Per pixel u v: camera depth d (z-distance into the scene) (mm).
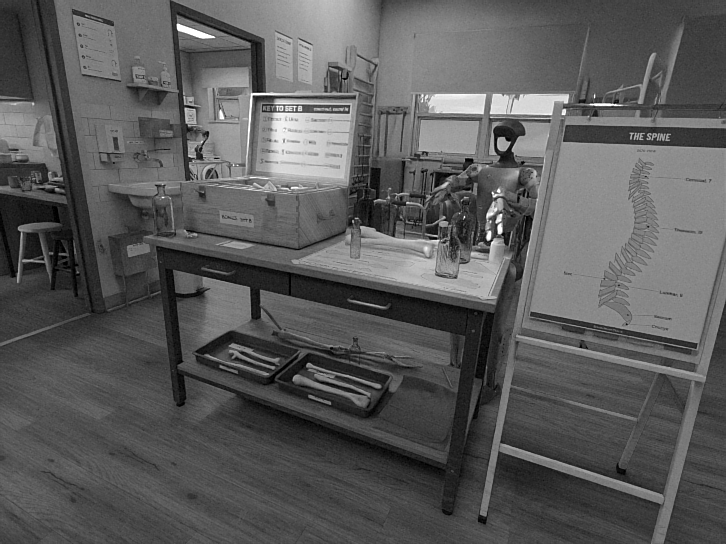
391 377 1637
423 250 1448
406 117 6109
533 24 5134
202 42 6611
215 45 6779
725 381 2244
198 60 7409
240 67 7000
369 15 5544
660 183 1048
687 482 1525
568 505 1398
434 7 5554
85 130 2412
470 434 1724
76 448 1540
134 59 2614
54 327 2473
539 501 1408
